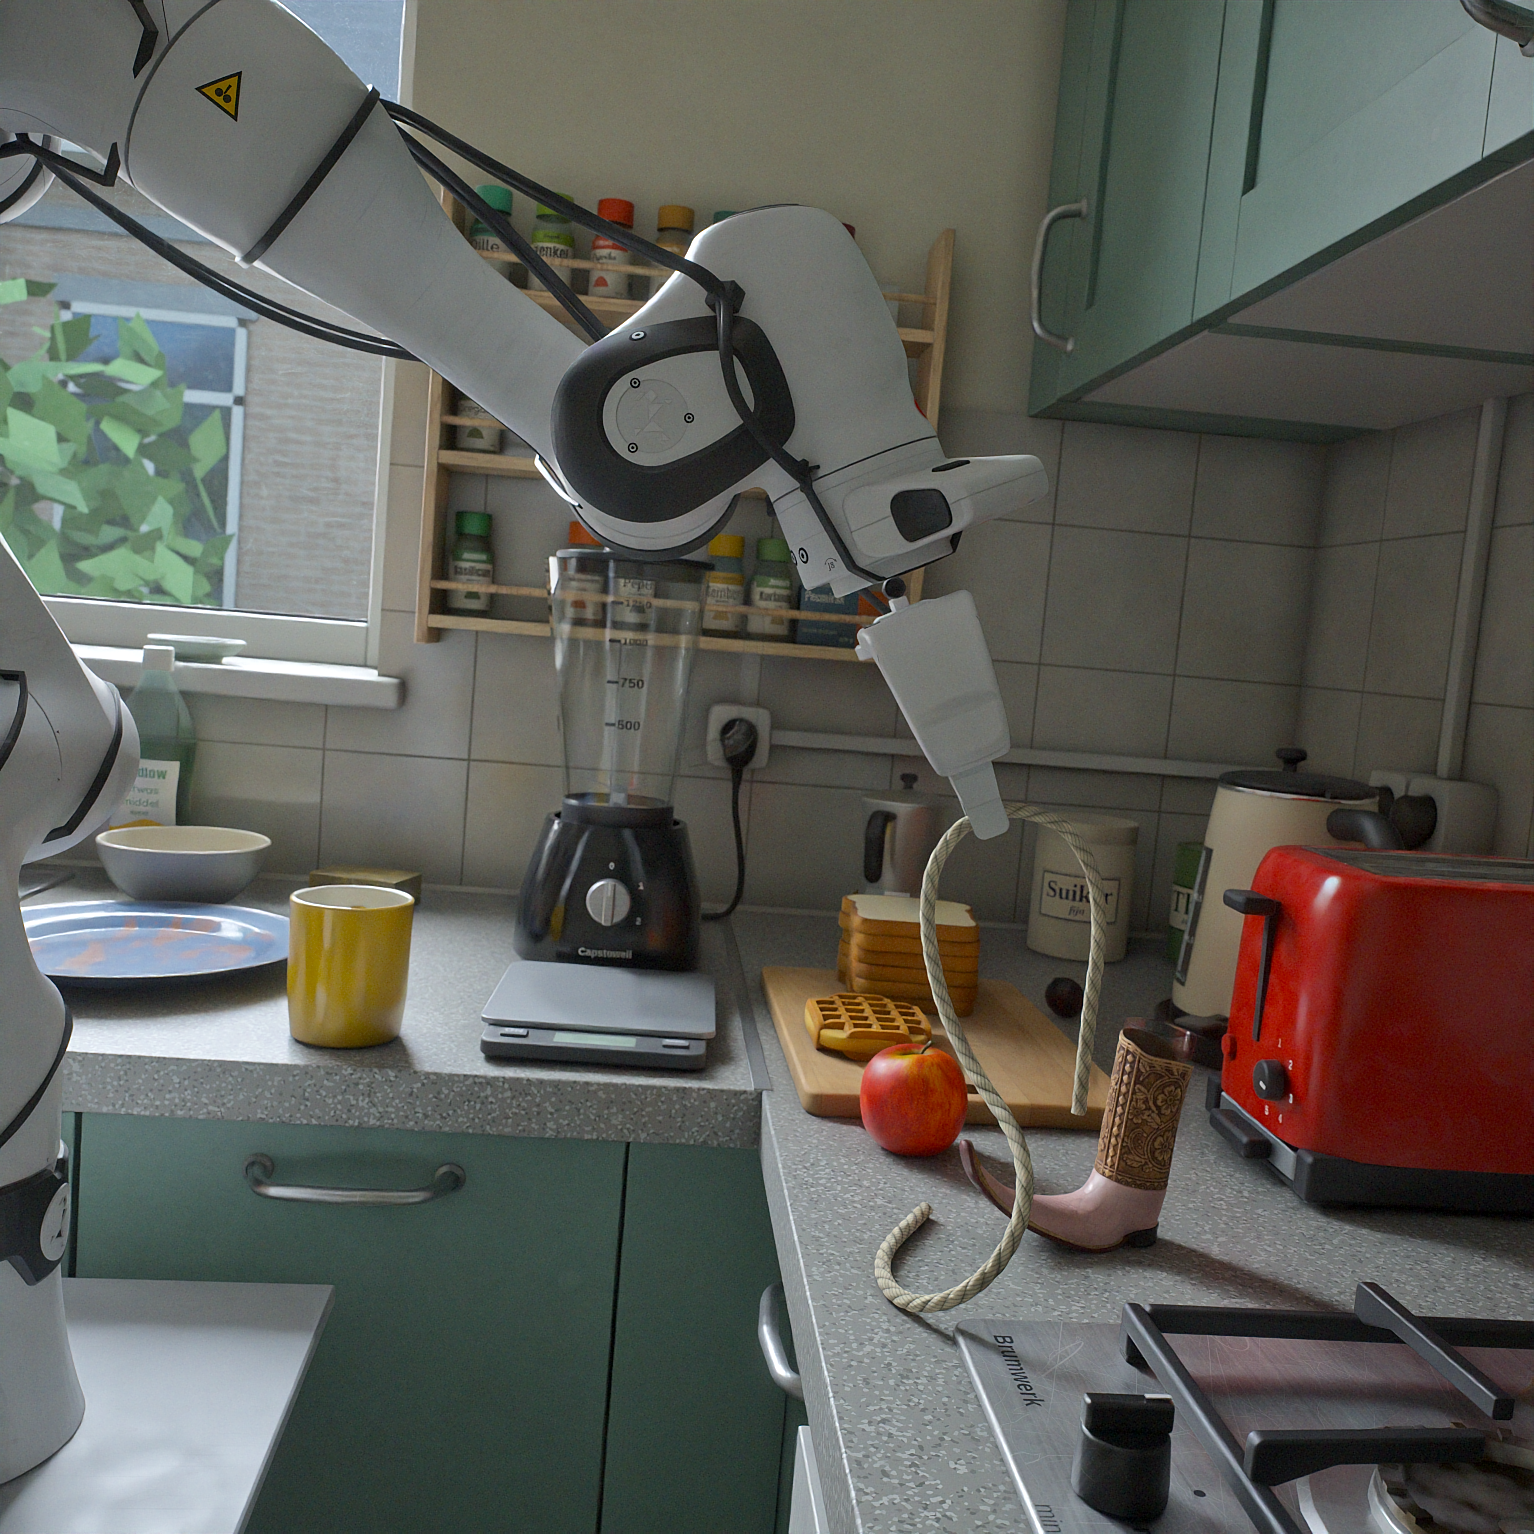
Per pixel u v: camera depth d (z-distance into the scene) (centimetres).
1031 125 150.7
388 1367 99.0
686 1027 101.5
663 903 121.3
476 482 149.3
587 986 110.5
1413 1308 70.0
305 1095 92.7
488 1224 98.5
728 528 151.7
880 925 110.8
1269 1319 61.4
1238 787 110.4
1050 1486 51.4
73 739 70.7
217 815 150.7
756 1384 101.1
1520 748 117.1
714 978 116.4
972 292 152.0
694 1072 97.6
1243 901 86.3
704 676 153.1
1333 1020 81.9
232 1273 97.6
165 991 106.4
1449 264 85.5
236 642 150.7
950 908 118.2
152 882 126.5
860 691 154.5
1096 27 137.7
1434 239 80.9
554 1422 100.3
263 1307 87.3
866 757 155.2
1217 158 103.1
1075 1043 113.0
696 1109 94.7
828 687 154.2
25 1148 69.2
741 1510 101.9
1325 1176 81.4
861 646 68.1
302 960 95.6
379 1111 93.2
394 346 82.1
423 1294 98.7
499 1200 98.4
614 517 67.8
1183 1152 89.8
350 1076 92.8
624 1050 96.7
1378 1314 60.4
